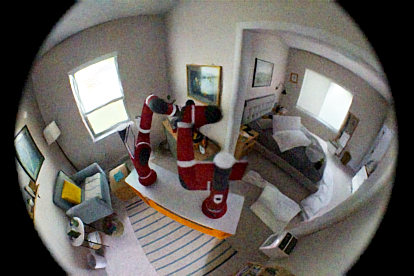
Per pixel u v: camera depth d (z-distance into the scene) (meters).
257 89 2.398
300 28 0.276
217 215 0.793
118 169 1.535
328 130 2.458
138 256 0.872
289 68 2.800
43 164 0.437
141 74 1.582
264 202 1.343
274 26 0.386
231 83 0.914
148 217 1.373
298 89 2.906
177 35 1.133
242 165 0.533
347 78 1.233
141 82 1.664
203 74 1.114
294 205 1.230
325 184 1.457
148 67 1.587
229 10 0.509
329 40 0.187
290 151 1.844
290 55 2.507
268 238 1.103
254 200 1.641
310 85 2.501
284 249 0.682
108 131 1.774
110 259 0.667
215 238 1.211
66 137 1.034
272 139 2.107
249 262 0.816
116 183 1.336
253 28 0.501
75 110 1.030
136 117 1.757
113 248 0.835
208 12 0.637
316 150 1.695
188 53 1.154
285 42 2.081
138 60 1.401
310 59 2.024
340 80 1.487
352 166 1.744
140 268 0.730
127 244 0.967
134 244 1.000
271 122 2.381
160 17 1.090
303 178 1.608
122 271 0.590
